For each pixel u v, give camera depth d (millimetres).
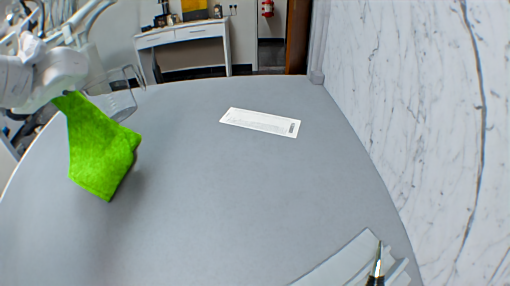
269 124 413
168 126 409
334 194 281
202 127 405
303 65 2464
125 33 1779
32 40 74
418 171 207
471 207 105
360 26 314
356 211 255
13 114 624
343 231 232
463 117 126
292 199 276
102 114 290
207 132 393
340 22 394
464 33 97
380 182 293
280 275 190
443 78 149
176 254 202
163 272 179
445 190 152
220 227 240
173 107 471
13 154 497
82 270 139
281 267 198
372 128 330
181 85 574
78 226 194
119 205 246
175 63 2204
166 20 1598
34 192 206
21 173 229
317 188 291
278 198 278
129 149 312
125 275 161
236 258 207
